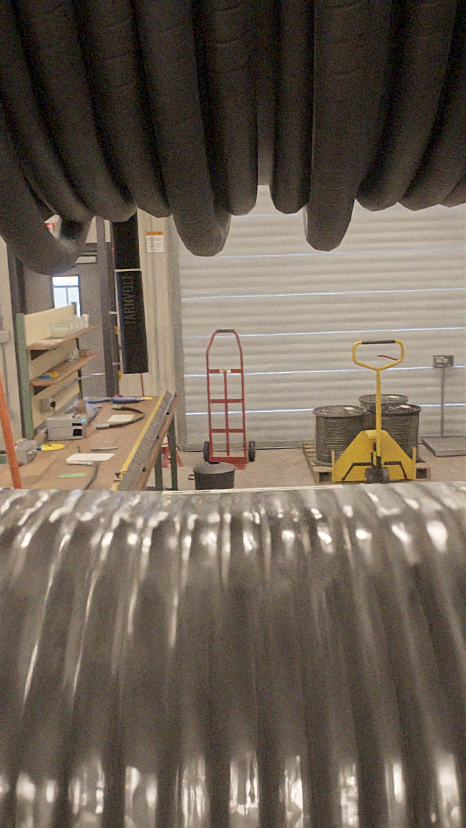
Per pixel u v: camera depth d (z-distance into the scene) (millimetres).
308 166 241
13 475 2308
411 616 330
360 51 189
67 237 305
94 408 5543
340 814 283
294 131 224
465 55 207
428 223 7945
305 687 315
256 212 7927
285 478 7146
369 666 313
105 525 417
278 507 441
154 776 292
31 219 234
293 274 8022
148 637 326
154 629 330
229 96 212
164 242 8002
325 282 8035
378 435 6530
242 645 322
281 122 224
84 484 3674
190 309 8072
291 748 294
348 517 400
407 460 6852
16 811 298
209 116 225
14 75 206
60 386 5431
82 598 348
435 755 291
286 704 305
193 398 8207
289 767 291
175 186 229
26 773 293
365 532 384
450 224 7946
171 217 7954
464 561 356
